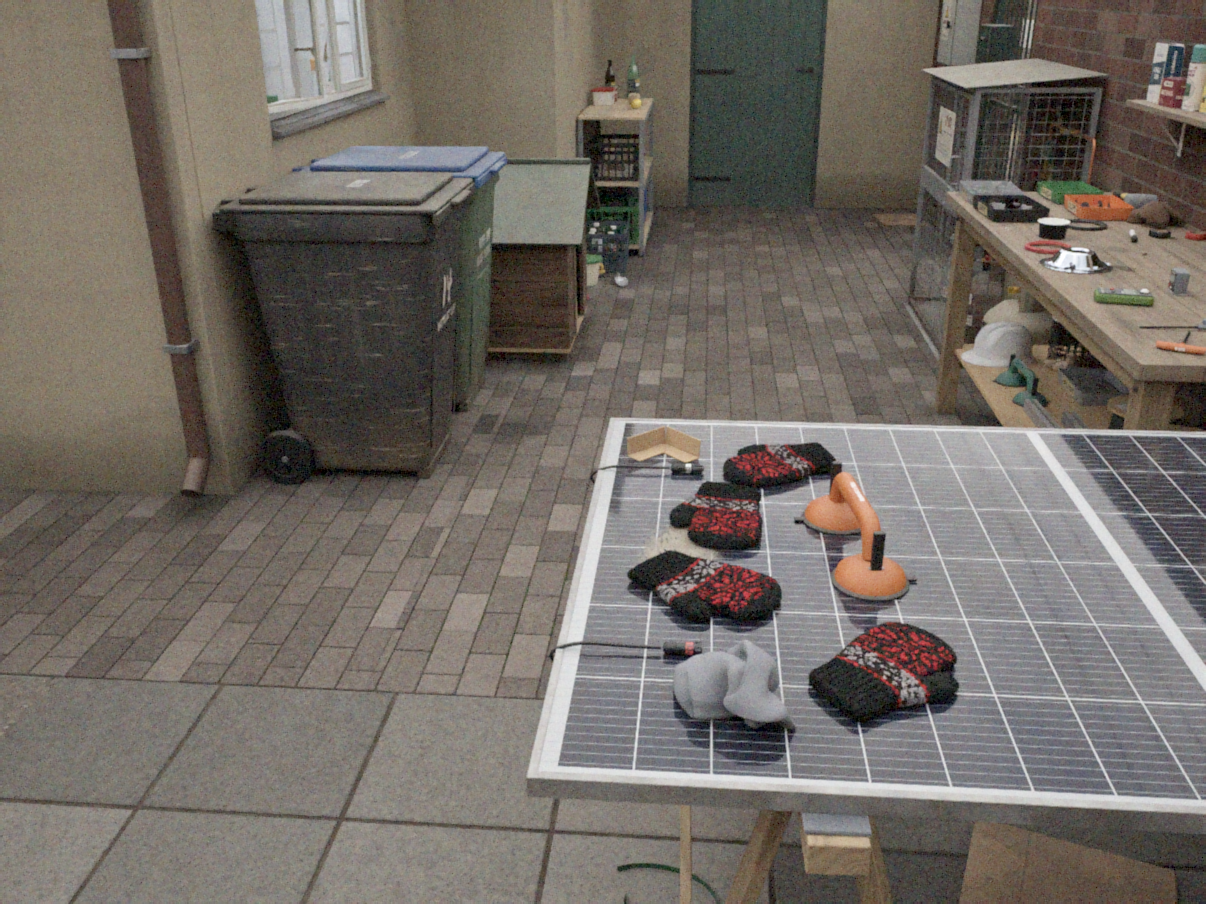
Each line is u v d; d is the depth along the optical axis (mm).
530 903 2091
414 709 2654
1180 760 1269
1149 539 1771
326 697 2703
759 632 1528
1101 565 1694
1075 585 1639
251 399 3924
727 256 7032
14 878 2163
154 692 2729
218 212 3525
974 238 3966
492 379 4876
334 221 3440
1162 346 2379
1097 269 3025
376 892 2120
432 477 3908
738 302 6014
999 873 2136
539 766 1270
